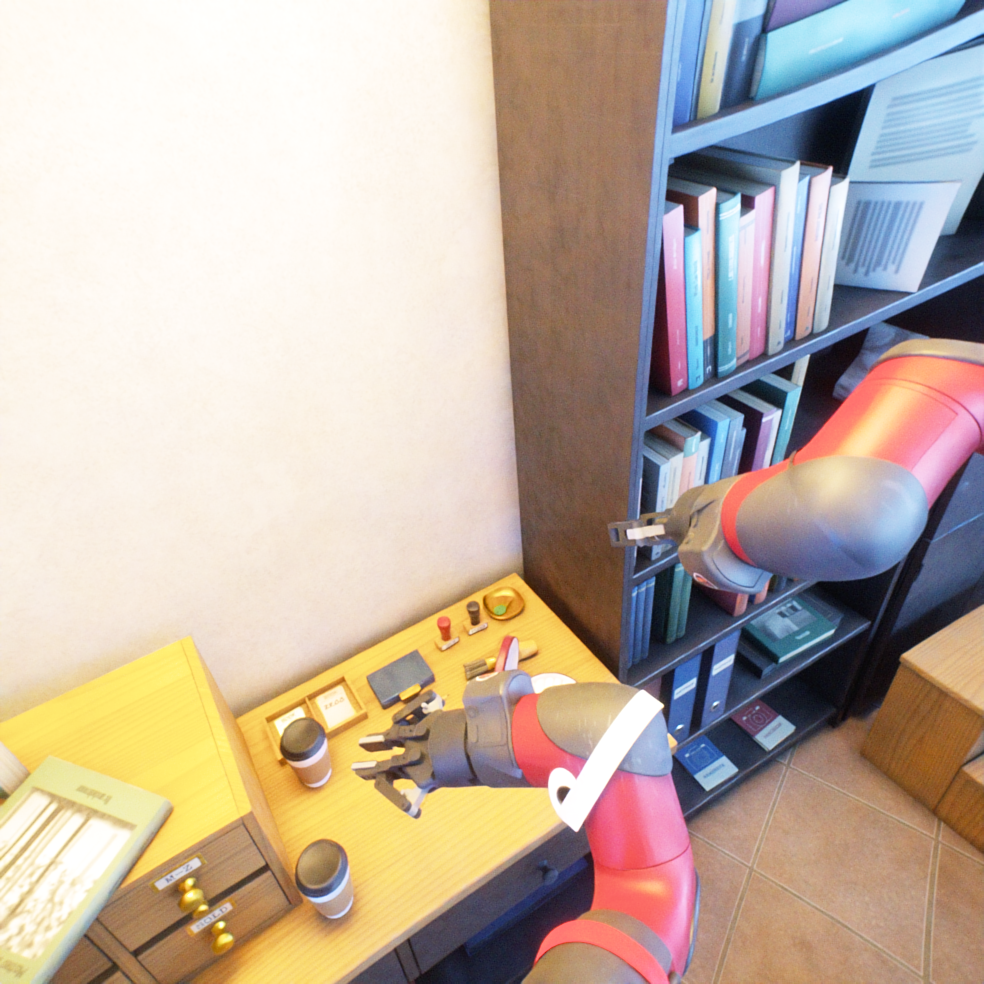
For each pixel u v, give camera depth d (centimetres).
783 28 70.7
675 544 72.1
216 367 87.6
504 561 136.5
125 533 93.0
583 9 68.6
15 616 91.5
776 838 177.6
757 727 190.5
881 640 176.0
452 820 101.0
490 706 66.9
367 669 122.6
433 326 100.4
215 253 80.8
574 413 97.7
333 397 98.0
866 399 51.7
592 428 95.2
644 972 49.3
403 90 82.3
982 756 167.1
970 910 166.1
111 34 67.5
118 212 74.2
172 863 77.3
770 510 51.7
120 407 84.3
